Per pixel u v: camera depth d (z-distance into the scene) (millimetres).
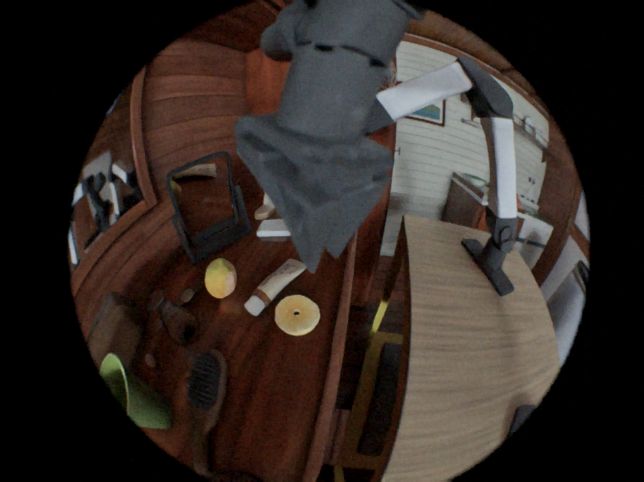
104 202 128
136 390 61
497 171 200
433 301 272
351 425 543
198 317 262
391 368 696
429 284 303
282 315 272
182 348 205
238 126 91
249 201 673
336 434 185
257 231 457
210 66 259
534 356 116
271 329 259
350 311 1255
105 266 149
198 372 165
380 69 60
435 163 1103
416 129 983
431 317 248
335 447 163
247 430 125
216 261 288
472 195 862
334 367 187
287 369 208
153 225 301
